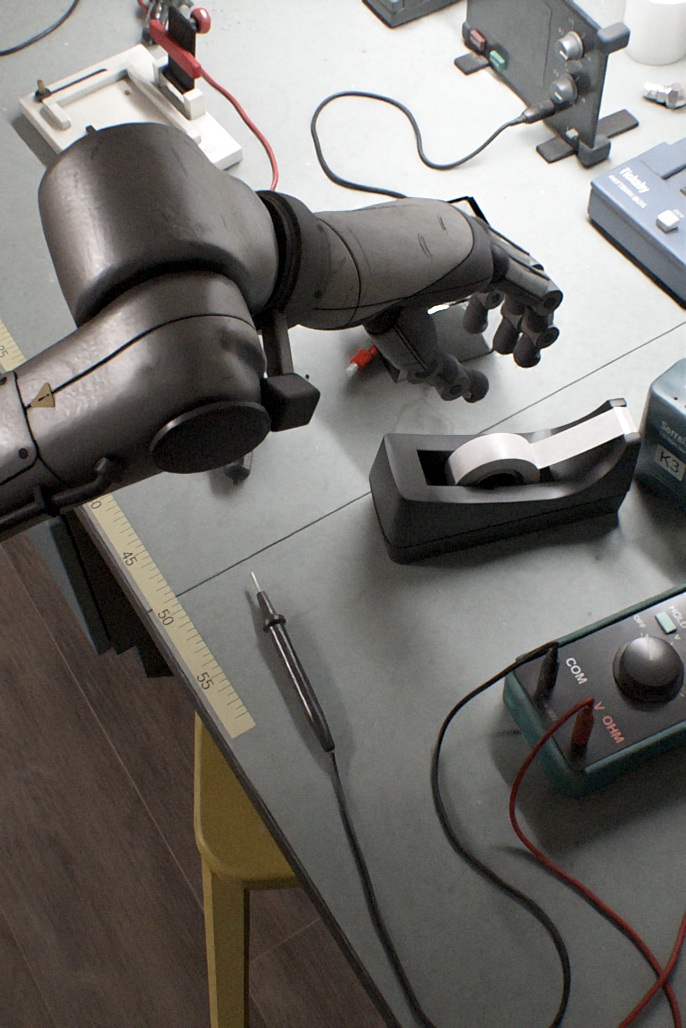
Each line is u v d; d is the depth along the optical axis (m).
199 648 0.795
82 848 1.538
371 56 1.095
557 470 0.815
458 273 0.644
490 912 0.702
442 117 1.050
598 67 0.939
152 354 0.515
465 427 0.880
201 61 1.100
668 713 0.725
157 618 0.808
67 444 0.528
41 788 1.581
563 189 1.000
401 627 0.798
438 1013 0.674
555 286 0.695
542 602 0.804
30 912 1.499
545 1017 0.671
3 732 1.623
